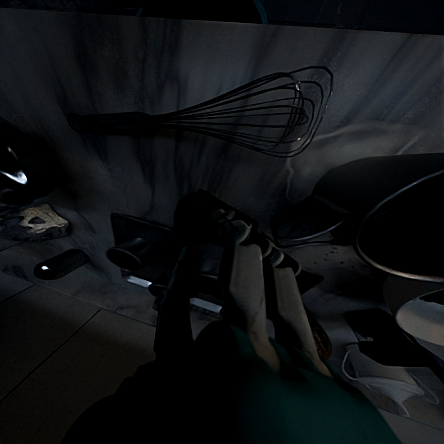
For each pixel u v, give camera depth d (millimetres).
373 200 86
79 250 417
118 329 403
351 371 383
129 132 194
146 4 425
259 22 472
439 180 129
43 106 203
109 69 161
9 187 266
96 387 305
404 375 280
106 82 168
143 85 161
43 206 322
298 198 189
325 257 230
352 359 331
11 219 345
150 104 170
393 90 121
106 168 236
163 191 234
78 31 149
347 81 124
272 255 72
